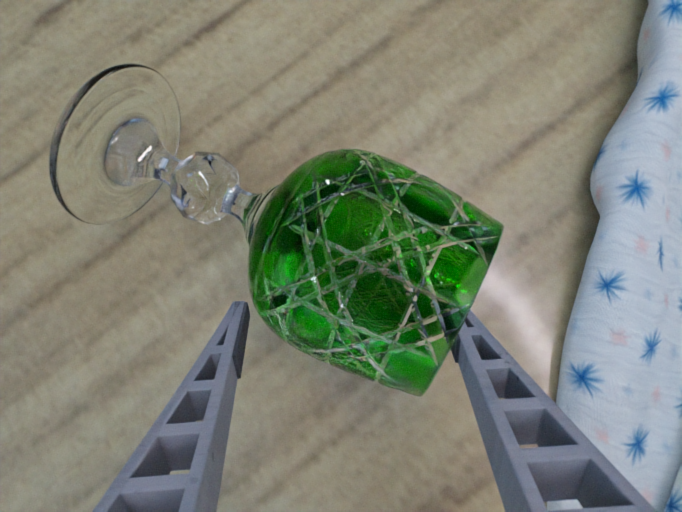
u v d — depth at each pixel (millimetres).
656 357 191
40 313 225
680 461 191
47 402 217
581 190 216
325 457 203
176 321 219
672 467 190
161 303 221
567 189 217
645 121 188
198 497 103
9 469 212
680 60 188
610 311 185
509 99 227
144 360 217
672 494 182
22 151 241
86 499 208
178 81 242
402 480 199
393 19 239
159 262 225
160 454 119
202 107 238
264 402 209
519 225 215
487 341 140
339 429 205
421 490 198
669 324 196
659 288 188
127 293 223
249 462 205
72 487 209
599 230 192
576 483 111
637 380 186
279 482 203
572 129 222
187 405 130
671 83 187
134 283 224
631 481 183
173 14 249
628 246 184
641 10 230
